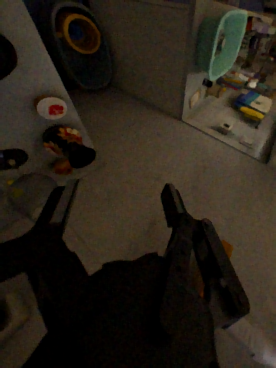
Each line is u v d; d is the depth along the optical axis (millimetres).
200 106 1108
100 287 68
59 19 736
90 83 1015
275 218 558
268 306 383
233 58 901
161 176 629
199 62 729
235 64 1335
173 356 60
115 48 951
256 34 1757
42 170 477
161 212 521
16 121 370
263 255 465
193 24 604
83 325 53
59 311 54
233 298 86
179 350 62
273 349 244
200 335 68
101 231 456
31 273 74
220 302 87
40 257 67
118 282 72
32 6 780
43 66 363
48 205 91
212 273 102
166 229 483
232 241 482
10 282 356
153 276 79
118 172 617
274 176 711
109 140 745
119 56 969
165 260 89
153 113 978
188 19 603
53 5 680
